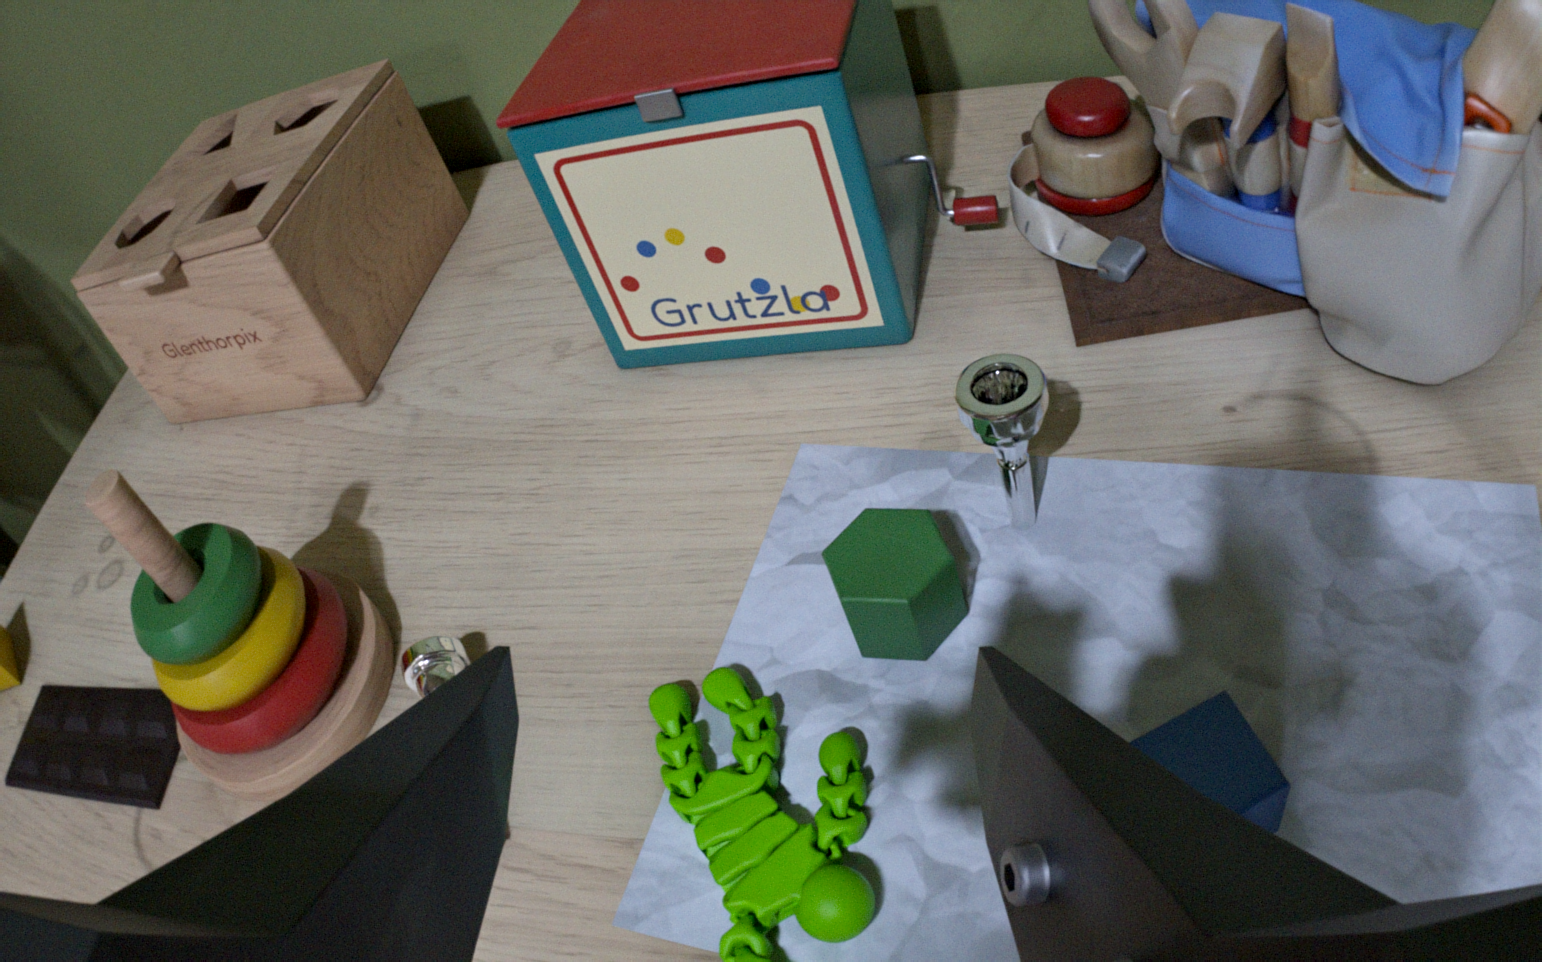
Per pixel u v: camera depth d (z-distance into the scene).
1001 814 0.111
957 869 0.332
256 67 0.702
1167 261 0.483
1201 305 0.459
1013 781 0.108
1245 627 0.359
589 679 0.419
